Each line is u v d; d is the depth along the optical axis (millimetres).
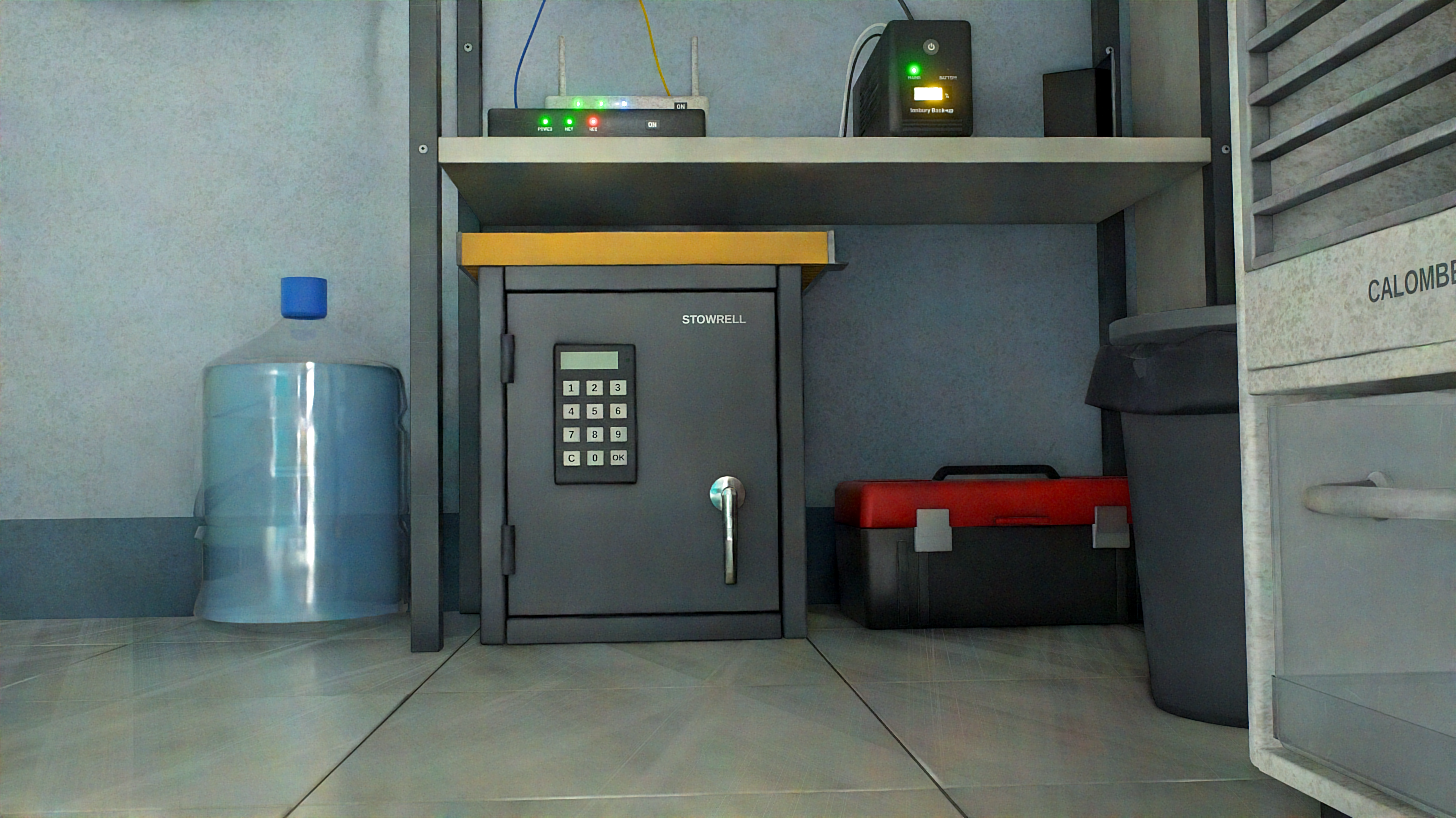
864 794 840
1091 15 1997
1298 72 622
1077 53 2005
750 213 1862
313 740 1025
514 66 1955
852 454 1958
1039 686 1226
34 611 1882
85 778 909
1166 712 1092
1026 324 1982
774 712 1115
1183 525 1051
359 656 1477
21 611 1881
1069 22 2006
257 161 1928
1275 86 645
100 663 1447
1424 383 587
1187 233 1805
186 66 1928
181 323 1911
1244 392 684
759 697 1186
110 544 1892
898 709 1122
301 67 1937
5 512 1886
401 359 1927
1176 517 1056
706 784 869
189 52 1929
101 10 1925
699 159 1541
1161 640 1086
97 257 1909
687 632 1562
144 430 1902
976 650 1461
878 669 1336
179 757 971
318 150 1933
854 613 1718
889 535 1641
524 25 1959
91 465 1895
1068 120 1848
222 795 857
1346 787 589
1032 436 1975
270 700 1203
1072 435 1978
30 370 1896
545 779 889
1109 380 1119
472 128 1908
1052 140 1566
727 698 1183
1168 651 1078
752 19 1979
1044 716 1083
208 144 1925
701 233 1590
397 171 1939
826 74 1981
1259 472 680
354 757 963
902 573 1638
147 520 1897
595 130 1574
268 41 1936
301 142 1933
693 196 1737
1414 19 543
